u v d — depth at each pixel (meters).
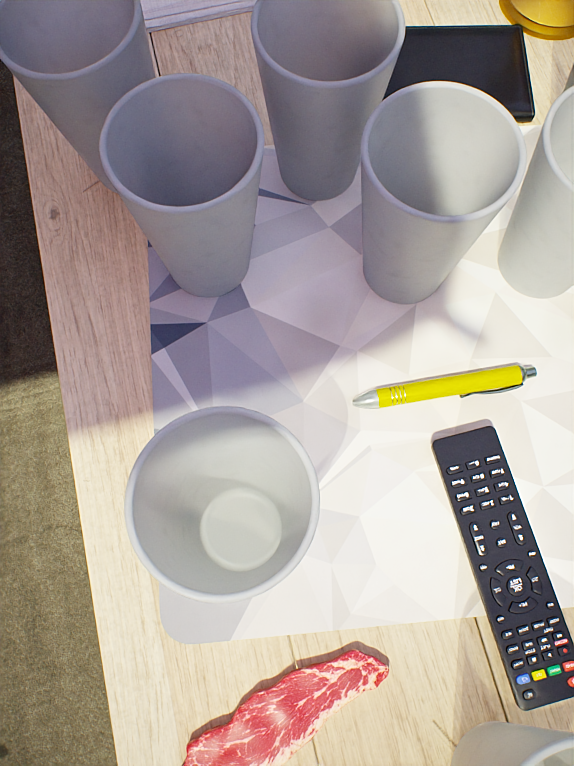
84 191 0.545
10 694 1.120
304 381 0.494
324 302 0.513
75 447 0.482
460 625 0.447
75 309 0.514
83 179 0.548
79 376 0.498
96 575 0.456
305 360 0.499
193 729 0.428
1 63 1.504
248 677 0.437
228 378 0.495
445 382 0.480
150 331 0.509
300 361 0.499
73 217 0.538
